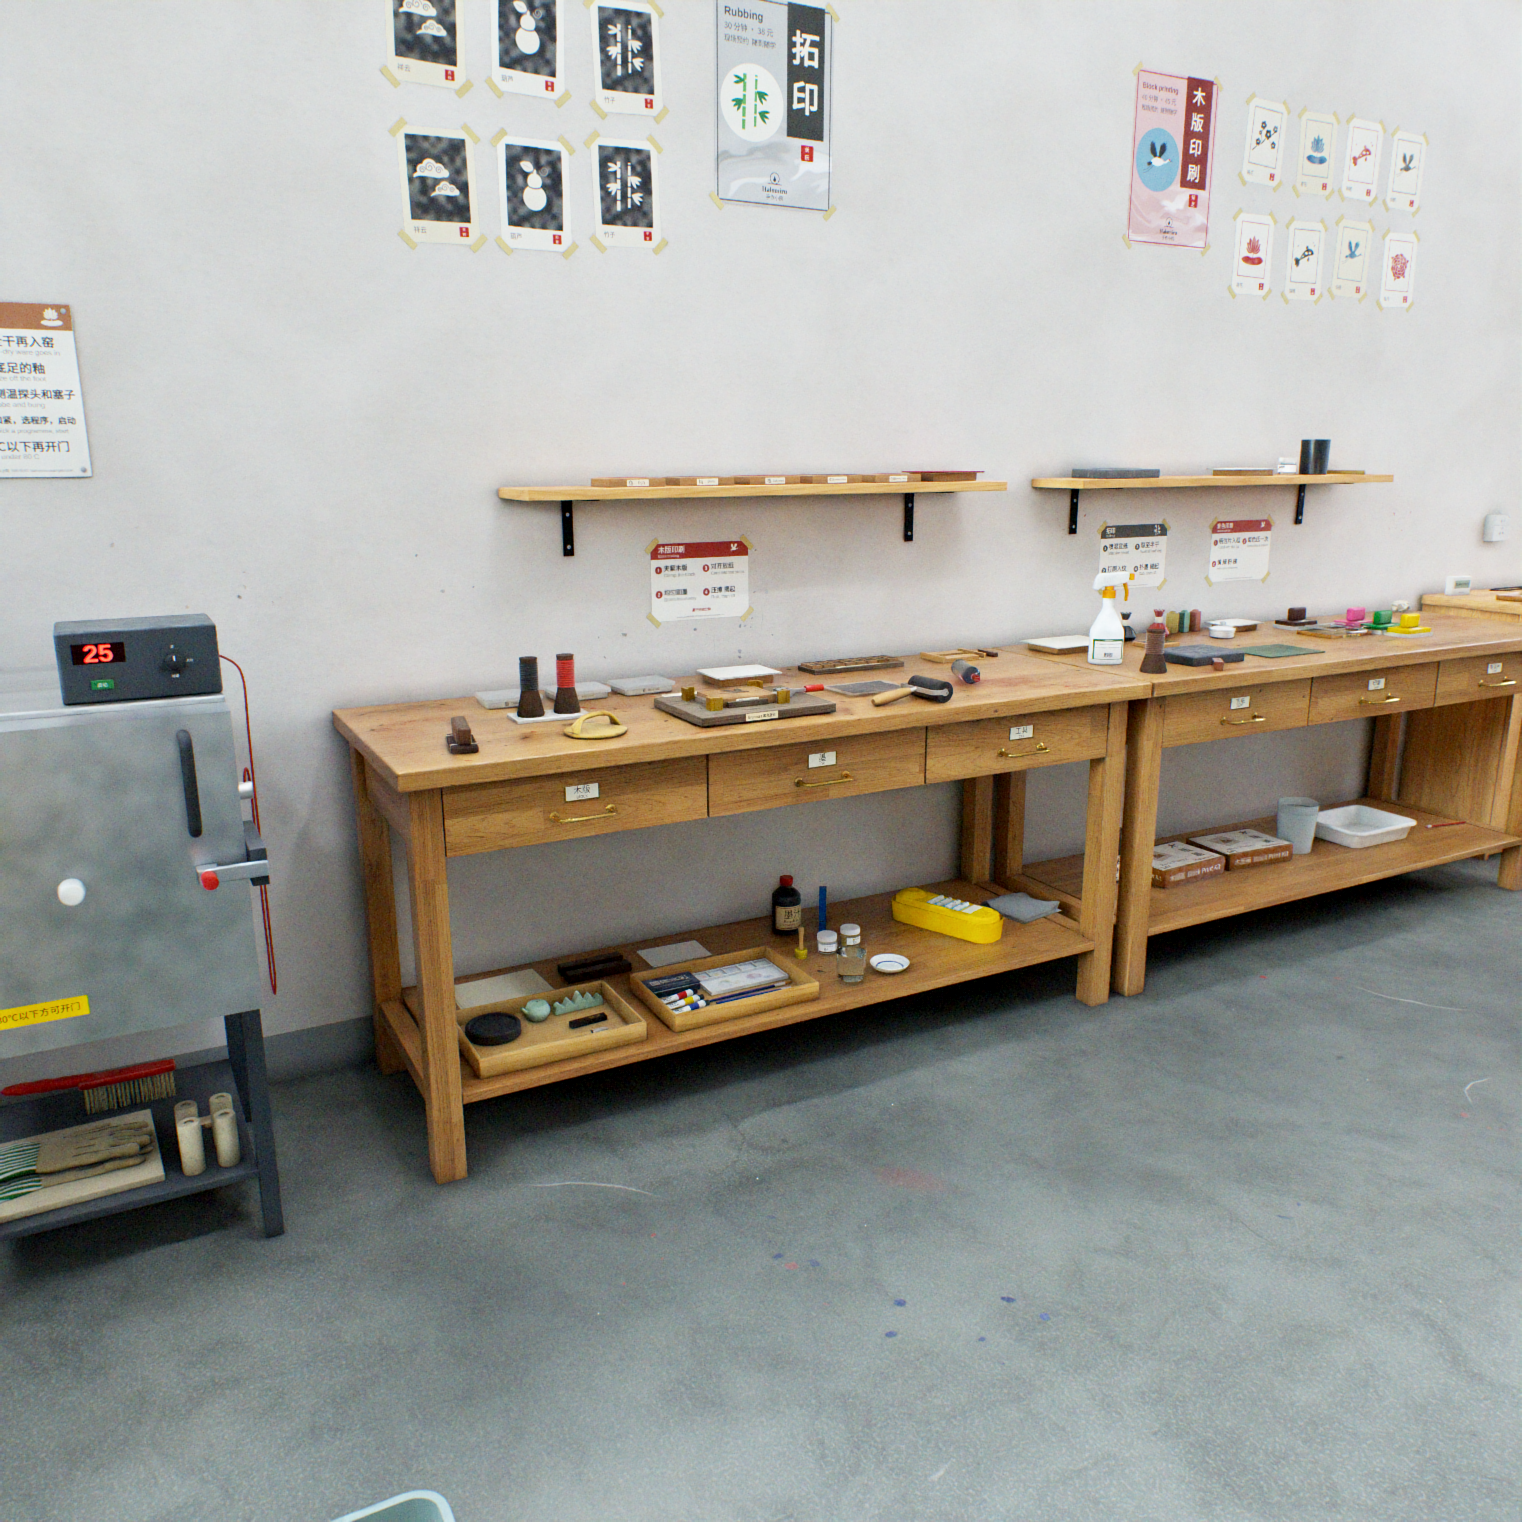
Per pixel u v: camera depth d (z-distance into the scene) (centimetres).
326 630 255.4
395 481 255.7
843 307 295.6
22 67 212.5
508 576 271.0
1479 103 383.7
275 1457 169.7
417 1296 201.9
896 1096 263.8
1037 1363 186.7
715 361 283.2
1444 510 417.1
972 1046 285.8
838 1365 186.4
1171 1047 285.0
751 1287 203.8
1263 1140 246.7
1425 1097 262.8
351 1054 277.0
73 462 227.9
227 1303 200.3
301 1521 159.5
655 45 261.9
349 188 240.2
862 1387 182.0
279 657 252.2
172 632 191.2
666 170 268.6
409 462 256.2
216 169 229.1
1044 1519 159.5
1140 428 346.9
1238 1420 175.7
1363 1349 189.4
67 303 222.6
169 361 232.0
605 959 287.2
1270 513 378.3
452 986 225.3
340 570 254.3
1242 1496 162.9
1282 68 343.7
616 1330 194.0
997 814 347.9
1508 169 396.4
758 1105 260.3
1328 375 377.6
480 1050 246.5
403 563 259.9
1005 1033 292.1
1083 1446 171.2
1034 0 302.5
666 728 240.3
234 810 191.0
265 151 232.2
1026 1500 162.4
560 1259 211.0
